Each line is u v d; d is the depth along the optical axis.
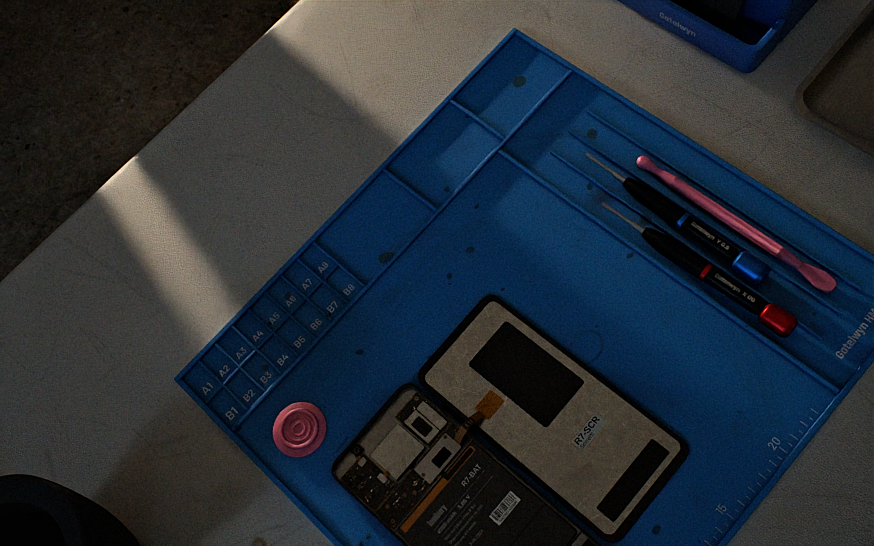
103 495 0.585
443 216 0.613
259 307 0.612
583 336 0.563
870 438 0.512
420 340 0.582
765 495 0.507
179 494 0.575
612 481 0.525
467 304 0.585
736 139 0.597
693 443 0.527
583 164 0.608
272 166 0.657
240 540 0.557
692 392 0.538
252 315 0.611
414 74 0.664
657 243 0.566
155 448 0.590
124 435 0.598
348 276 0.609
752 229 0.561
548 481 0.532
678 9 0.608
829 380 0.526
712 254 0.568
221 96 0.690
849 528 0.497
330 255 0.615
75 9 1.606
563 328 0.567
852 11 0.618
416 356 0.578
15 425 0.616
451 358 0.572
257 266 0.628
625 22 0.648
